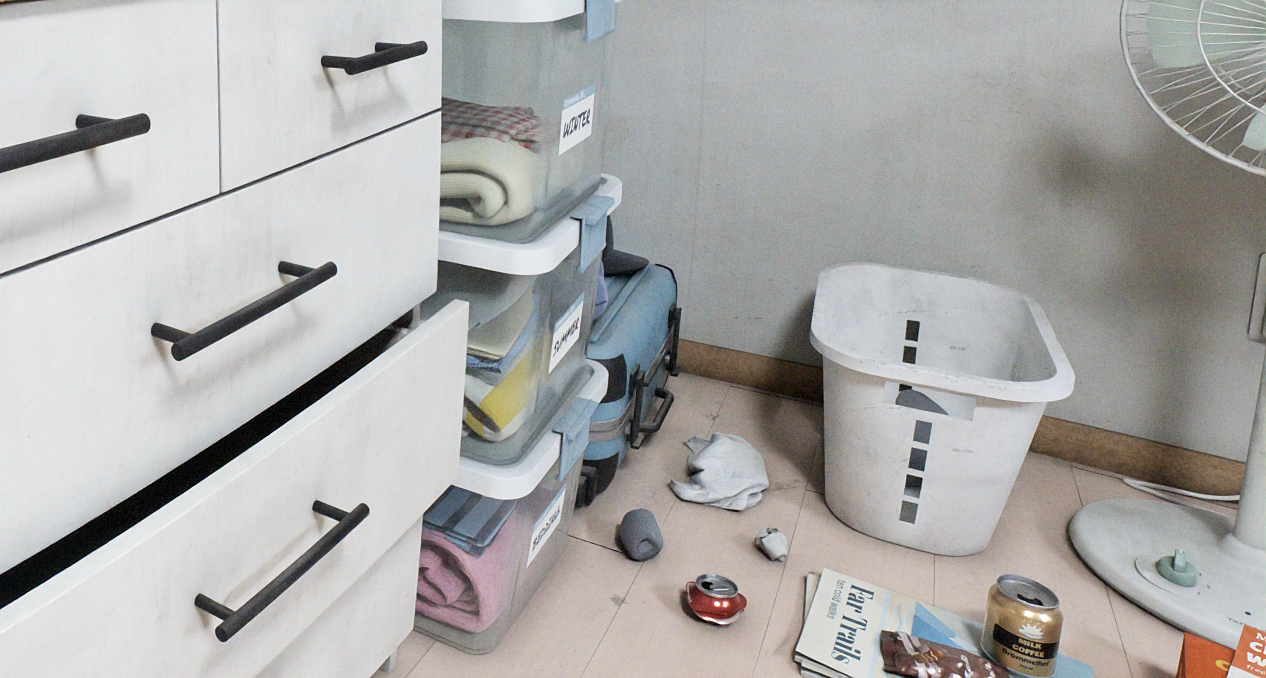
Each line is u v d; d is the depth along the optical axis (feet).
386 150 3.006
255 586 2.431
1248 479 3.135
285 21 2.568
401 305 3.161
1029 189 4.190
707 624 3.497
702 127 5.510
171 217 2.290
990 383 3.323
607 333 4.657
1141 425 3.924
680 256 5.674
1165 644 3.016
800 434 4.739
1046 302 4.167
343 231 2.850
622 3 5.828
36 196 1.987
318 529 2.637
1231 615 2.971
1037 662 2.862
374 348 3.410
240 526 2.356
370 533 2.873
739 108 5.327
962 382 3.392
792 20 5.043
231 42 2.408
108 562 2.022
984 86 4.308
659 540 3.921
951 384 3.421
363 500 2.816
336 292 2.847
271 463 2.431
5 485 1.973
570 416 3.683
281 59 2.564
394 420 2.914
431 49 3.192
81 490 2.133
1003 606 2.937
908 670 2.974
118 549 2.066
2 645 1.814
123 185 2.165
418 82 3.136
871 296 4.638
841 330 4.666
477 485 3.425
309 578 2.629
